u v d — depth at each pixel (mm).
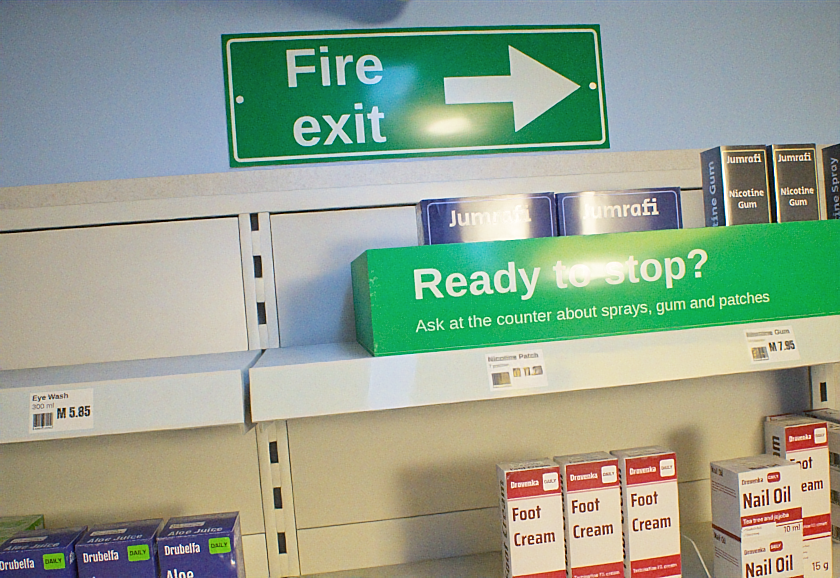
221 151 848
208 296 817
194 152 844
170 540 577
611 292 626
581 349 609
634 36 917
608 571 631
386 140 871
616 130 915
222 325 820
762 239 645
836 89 958
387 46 870
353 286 804
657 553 634
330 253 835
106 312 802
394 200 838
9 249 786
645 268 630
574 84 903
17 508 790
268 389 571
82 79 825
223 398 565
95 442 802
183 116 841
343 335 839
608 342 613
